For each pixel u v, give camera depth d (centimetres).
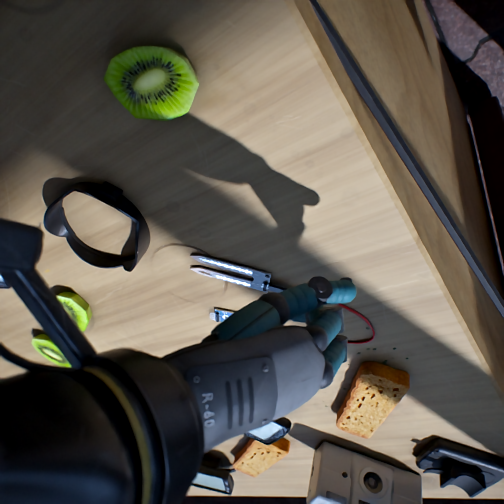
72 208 34.4
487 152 83.4
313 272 32.3
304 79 23.3
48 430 12.8
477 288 43.1
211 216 31.3
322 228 29.5
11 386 14.2
